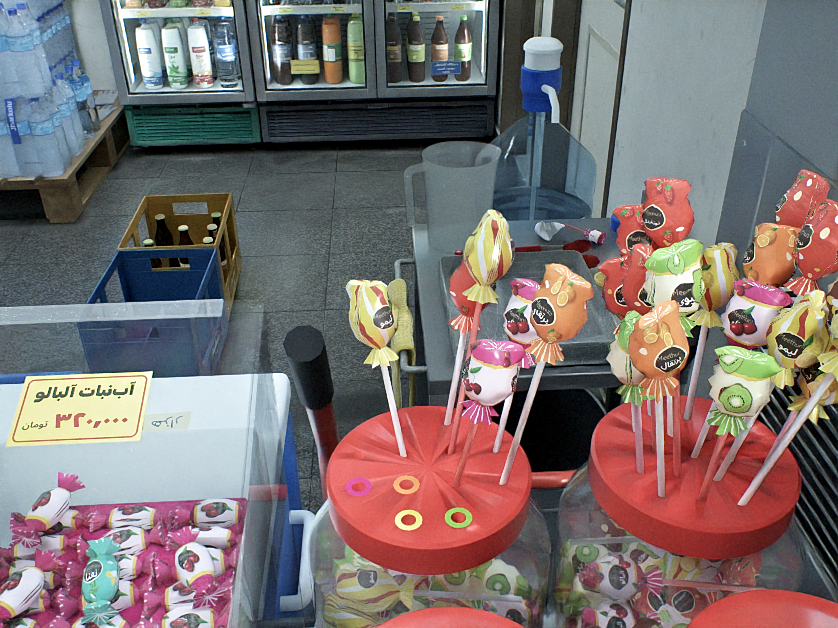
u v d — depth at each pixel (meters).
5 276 2.971
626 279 0.426
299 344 0.629
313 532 1.072
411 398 1.384
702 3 1.456
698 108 1.493
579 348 1.254
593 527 0.581
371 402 2.328
